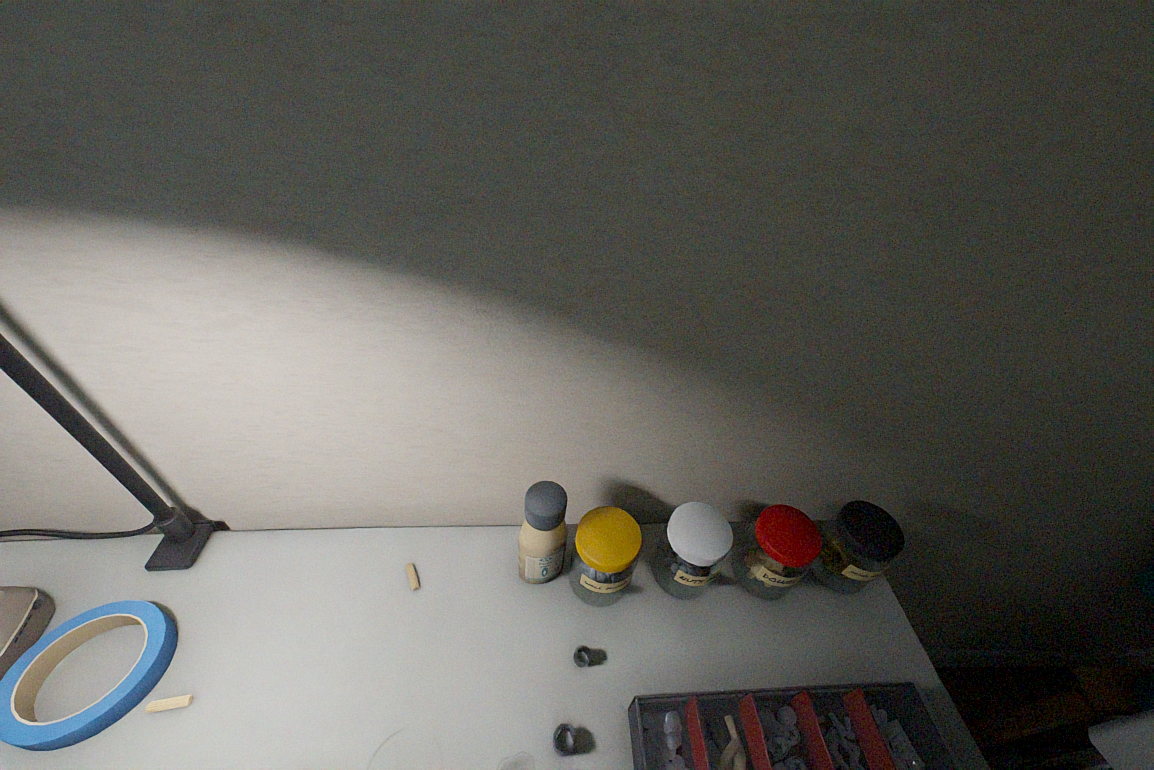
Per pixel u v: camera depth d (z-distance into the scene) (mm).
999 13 284
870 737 427
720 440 543
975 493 670
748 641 520
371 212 333
